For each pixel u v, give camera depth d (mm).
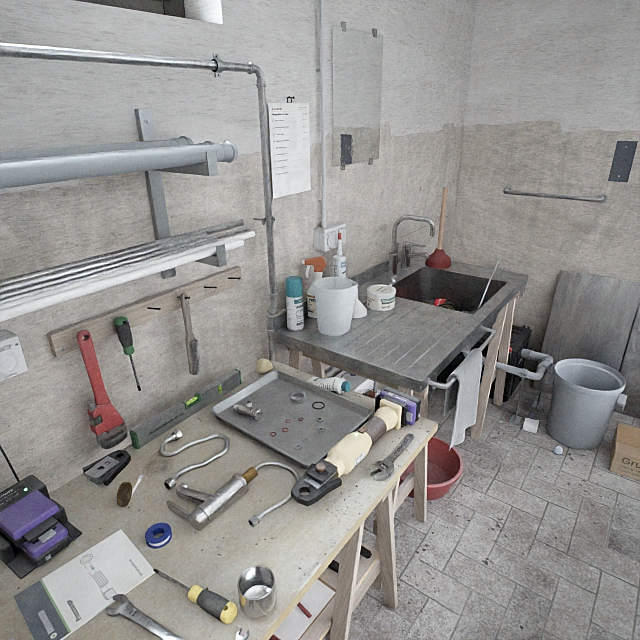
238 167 1457
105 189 1134
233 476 1104
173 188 1286
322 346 1640
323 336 1703
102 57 981
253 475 1124
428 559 1845
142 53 1130
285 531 1012
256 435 1263
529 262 2846
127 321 1183
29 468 1145
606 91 2346
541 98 2523
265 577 879
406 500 2123
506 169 2746
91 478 1160
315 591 1418
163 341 1382
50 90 990
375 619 1632
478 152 2808
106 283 959
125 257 1123
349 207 2014
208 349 1538
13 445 1101
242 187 1490
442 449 2296
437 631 1592
